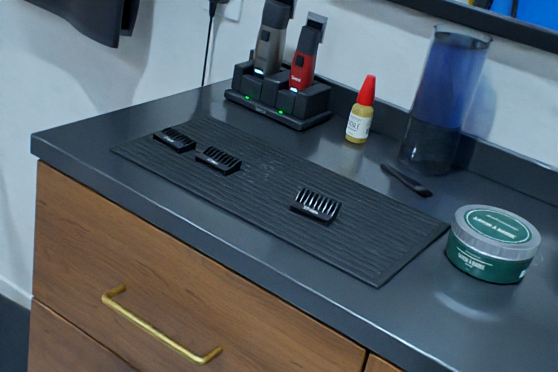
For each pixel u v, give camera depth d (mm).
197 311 898
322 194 965
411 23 1141
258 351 857
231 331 874
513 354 747
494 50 1080
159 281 923
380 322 754
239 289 847
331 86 1221
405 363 739
